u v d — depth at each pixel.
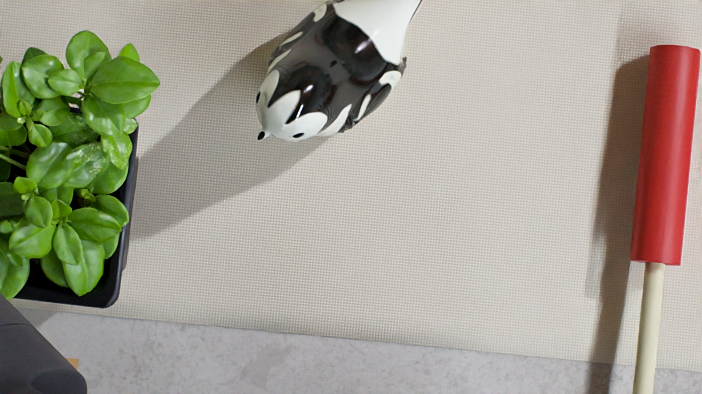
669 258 0.797
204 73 0.832
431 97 0.830
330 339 0.827
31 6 0.833
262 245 0.828
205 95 0.831
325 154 0.830
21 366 0.323
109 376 0.827
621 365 0.826
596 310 0.826
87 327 0.828
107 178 0.721
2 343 0.325
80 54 0.680
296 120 0.747
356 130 0.830
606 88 0.830
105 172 0.722
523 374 0.826
